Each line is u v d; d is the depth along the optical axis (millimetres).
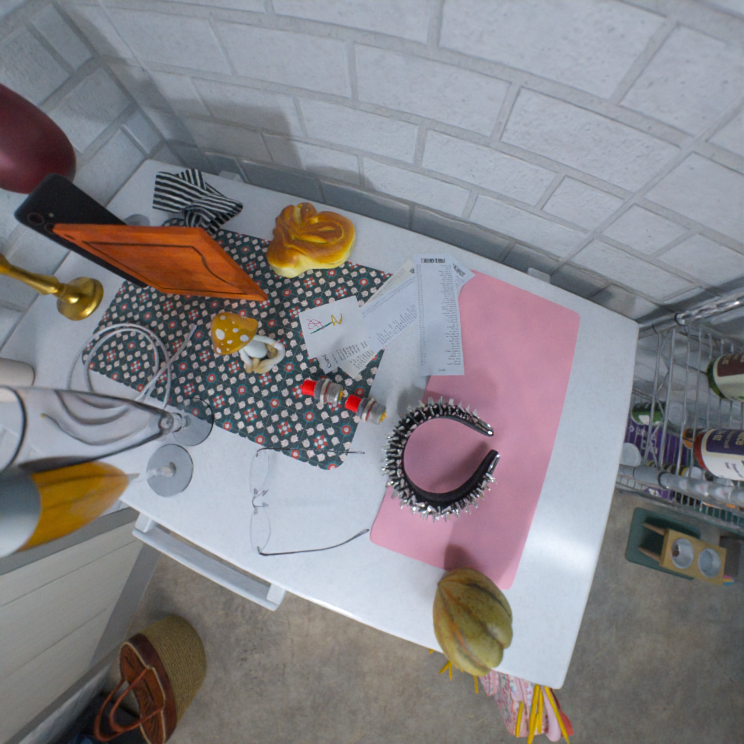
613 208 319
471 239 494
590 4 170
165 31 291
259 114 379
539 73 224
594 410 346
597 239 377
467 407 318
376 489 316
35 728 611
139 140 457
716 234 289
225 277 302
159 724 710
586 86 218
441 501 275
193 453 318
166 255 258
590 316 380
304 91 326
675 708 883
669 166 250
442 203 436
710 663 925
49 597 570
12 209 334
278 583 287
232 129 424
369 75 280
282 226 349
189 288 343
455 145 329
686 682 907
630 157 257
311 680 901
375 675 913
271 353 340
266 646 927
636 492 1079
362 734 856
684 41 166
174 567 984
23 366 321
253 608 960
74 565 622
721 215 265
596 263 417
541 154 296
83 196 252
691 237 305
